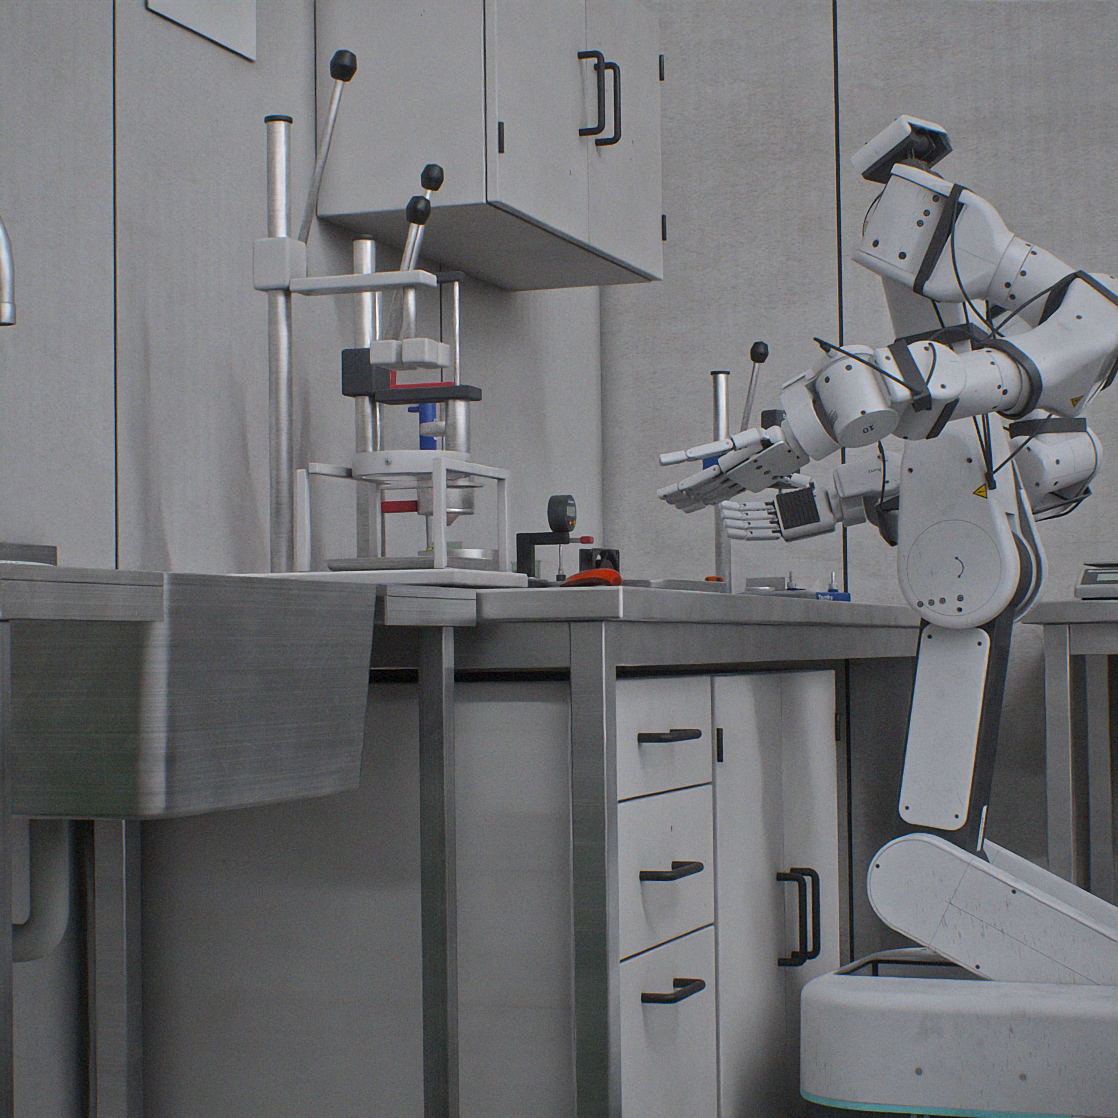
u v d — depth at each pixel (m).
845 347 2.808
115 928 2.768
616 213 3.904
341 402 3.554
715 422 4.137
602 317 4.715
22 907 2.702
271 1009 2.766
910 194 3.028
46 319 2.782
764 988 3.344
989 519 3.141
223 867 2.792
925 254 3.013
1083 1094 2.924
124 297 2.954
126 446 2.950
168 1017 2.809
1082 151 4.420
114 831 2.772
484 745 2.690
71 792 1.978
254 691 2.104
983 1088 2.972
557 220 3.628
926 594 3.171
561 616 2.570
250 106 3.293
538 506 4.353
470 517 4.034
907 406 2.814
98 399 2.889
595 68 3.812
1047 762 3.809
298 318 3.422
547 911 2.661
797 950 3.528
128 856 2.776
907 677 4.498
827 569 4.553
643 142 4.054
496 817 2.683
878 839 4.506
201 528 3.130
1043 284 2.978
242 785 2.091
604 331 4.712
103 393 2.901
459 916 2.694
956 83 4.500
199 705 2.009
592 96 3.802
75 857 2.813
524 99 3.503
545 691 2.669
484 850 2.687
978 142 4.483
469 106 3.410
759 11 4.629
